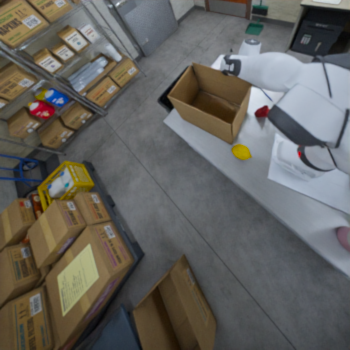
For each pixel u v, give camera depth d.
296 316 1.023
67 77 2.222
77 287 1.036
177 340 1.083
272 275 1.143
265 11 2.469
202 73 0.939
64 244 1.155
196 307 1.007
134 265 1.277
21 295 1.060
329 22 1.708
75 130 2.432
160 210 1.549
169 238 1.411
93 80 2.053
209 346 0.882
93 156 2.089
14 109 1.938
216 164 0.857
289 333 0.996
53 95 1.836
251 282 1.150
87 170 1.848
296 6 2.208
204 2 3.242
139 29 2.618
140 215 1.569
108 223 1.415
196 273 1.247
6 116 1.910
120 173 1.864
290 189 0.719
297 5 2.191
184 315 1.142
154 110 2.255
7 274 1.049
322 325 0.982
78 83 2.044
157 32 2.923
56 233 1.139
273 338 1.000
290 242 1.210
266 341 1.001
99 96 2.239
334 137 0.304
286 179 0.735
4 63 1.702
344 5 1.464
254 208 1.376
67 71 2.189
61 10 1.558
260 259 1.201
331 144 0.344
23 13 1.368
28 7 1.376
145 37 2.775
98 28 2.244
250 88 0.735
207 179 1.594
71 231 1.160
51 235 1.140
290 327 1.006
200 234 1.372
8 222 1.362
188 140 0.974
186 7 3.338
